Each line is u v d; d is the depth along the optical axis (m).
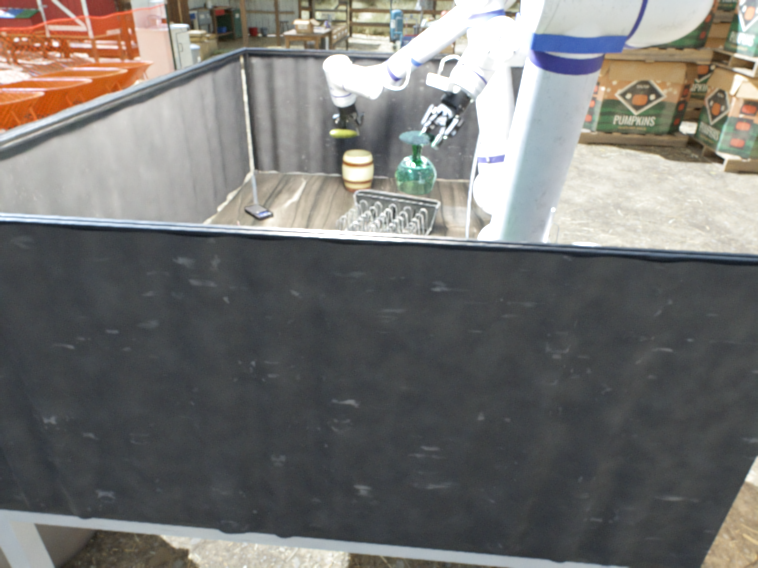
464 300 0.660
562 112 0.860
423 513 0.862
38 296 0.720
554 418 0.747
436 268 0.644
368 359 0.721
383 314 0.683
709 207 4.467
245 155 2.531
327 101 2.436
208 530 0.982
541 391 0.718
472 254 0.628
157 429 0.823
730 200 4.623
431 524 0.878
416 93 2.388
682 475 0.780
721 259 0.622
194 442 0.834
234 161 2.343
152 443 0.836
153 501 0.904
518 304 0.664
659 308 0.640
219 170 2.180
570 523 0.836
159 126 1.676
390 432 0.786
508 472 0.806
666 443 0.746
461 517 0.876
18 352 0.761
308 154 2.566
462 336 0.687
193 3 13.770
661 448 0.750
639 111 5.937
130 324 0.723
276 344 0.715
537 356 0.696
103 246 0.664
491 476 0.821
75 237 0.662
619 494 0.806
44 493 0.938
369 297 0.671
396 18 15.400
